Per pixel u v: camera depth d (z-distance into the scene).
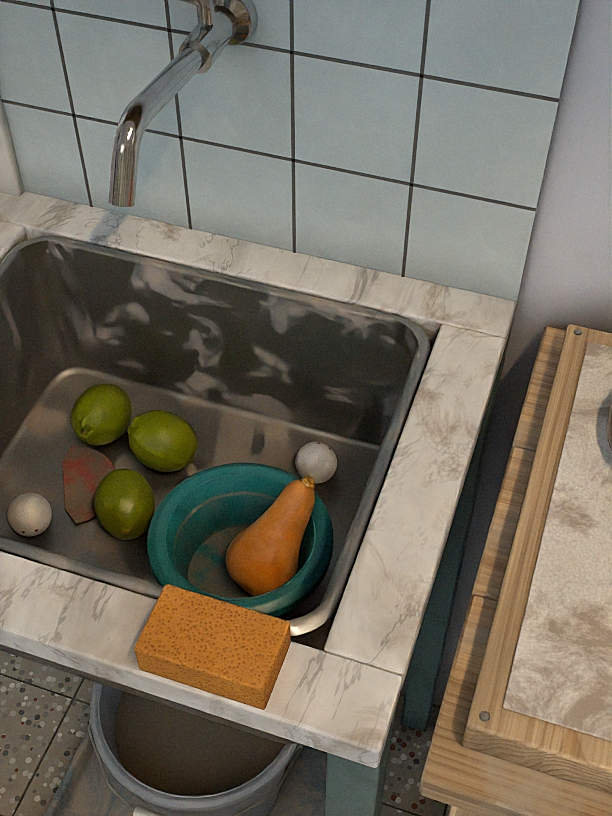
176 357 1.112
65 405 1.151
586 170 0.869
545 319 1.001
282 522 0.943
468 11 0.790
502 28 0.790
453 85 0.839
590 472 0.829
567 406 0.877
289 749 1.294
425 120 0.871
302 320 1.006
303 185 0.964
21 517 1.009
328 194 0.962
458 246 0.956
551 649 0.730
